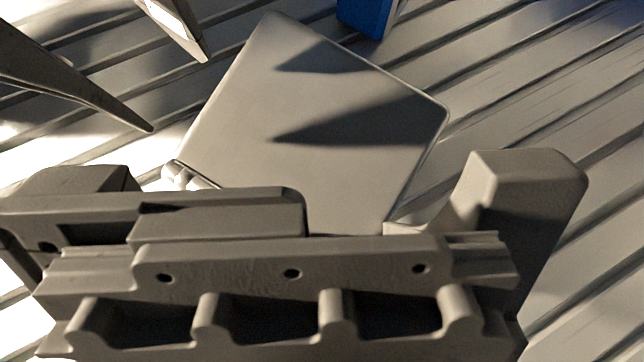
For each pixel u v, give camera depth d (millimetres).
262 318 58
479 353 58
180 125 261
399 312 59
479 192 71
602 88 285
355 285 55
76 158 253
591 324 226
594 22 307
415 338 55
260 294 56
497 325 56
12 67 91
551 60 292
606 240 244
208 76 276
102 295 55
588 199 253
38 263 67
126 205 60
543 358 218
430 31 298
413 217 245
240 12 306
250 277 53
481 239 61
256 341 55
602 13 311
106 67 286
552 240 76
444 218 91
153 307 57
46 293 54
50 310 57
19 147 252
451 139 265
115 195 63
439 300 56
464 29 308
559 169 66
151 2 136
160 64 278
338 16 283
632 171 262
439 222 95
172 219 59
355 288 55
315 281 54
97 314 53
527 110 276
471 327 53
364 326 57
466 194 77
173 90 271
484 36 298
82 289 55
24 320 215
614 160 264
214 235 56
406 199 249
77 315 53
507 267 56
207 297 55
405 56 295
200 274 52
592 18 308
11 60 90
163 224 58
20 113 260
